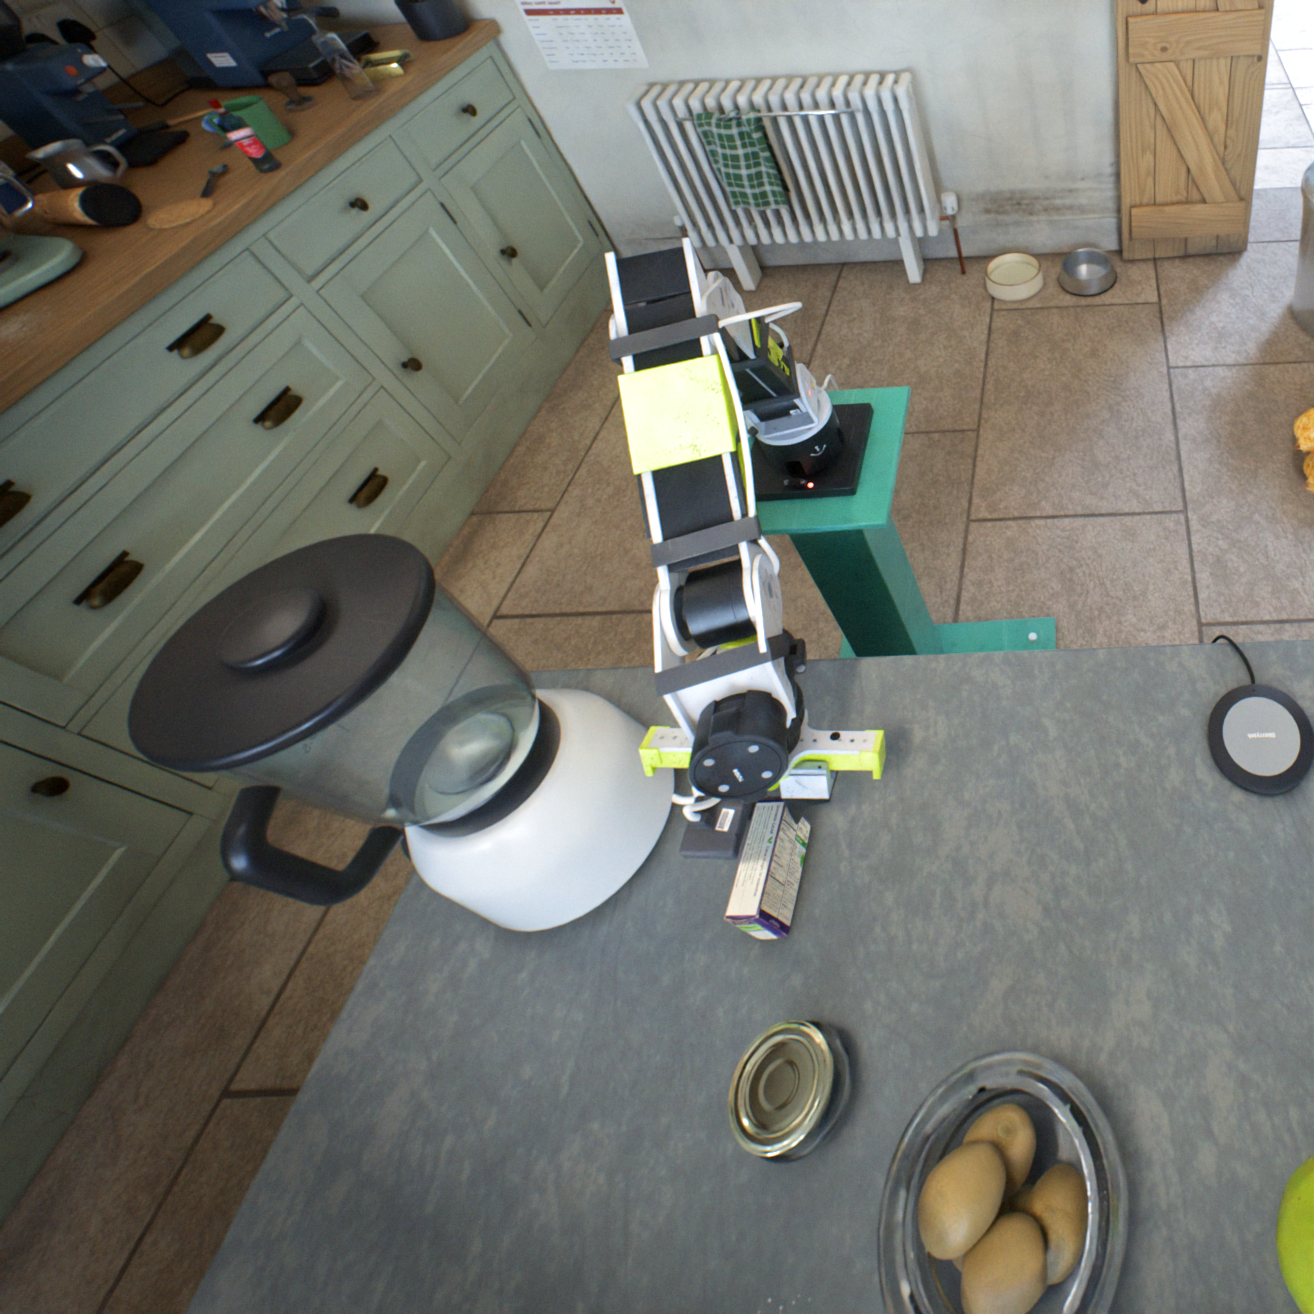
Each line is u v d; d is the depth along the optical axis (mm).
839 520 944
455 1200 560
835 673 825
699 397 582
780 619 588
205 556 1504
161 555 1441
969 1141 491
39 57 1552
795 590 1926
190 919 1458
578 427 2344
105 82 1847
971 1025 617
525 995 642
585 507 2132
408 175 1981
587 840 636
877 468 999
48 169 1531
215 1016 1375
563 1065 610
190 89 1974
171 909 1430
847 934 663
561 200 2539
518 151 2371
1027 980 636
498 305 2257
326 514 1746
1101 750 760
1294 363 2423
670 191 2482
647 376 580
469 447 2134
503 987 646
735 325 665
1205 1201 546
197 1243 1181
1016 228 2793
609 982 646
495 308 2245
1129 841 704
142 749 432
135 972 1375
